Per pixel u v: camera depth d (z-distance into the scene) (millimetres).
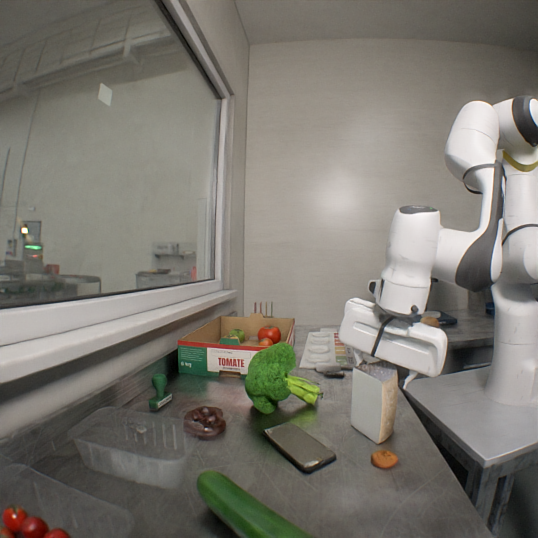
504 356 533
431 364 422
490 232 424
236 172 1579
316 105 1787
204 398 599
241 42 1688
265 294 1657
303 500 291
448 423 473
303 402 590
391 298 455
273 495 302
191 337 846
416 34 1716
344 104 1763
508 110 537
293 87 1829
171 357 756
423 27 1640
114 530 211
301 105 1801
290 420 511
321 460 370
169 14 880
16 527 162
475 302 1356
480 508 320
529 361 493
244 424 494
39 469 275
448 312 1439
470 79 1669
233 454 395
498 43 1647
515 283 583
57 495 239
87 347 422
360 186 1673
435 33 1677
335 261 1630
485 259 407
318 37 1838
